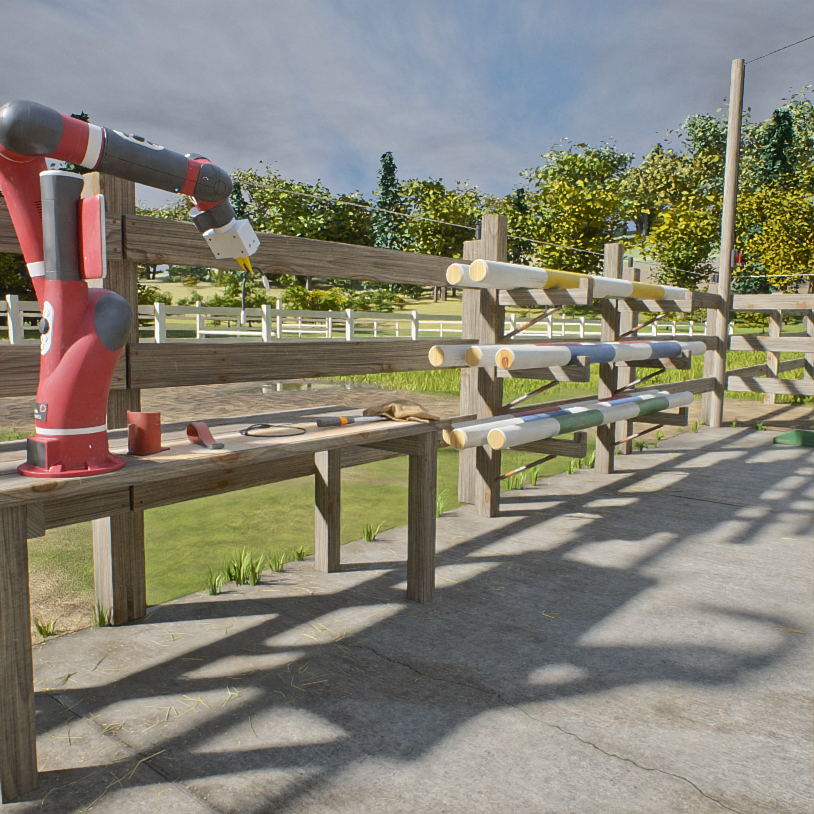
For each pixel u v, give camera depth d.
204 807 1.390
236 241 1.869
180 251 2.248
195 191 1.639
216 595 2.468
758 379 6.625
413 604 2.412
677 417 4.300
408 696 1.815
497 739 1.632
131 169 1.536
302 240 2.637
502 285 3.245
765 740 1.642
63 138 1.441
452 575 2.696
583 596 2.504
